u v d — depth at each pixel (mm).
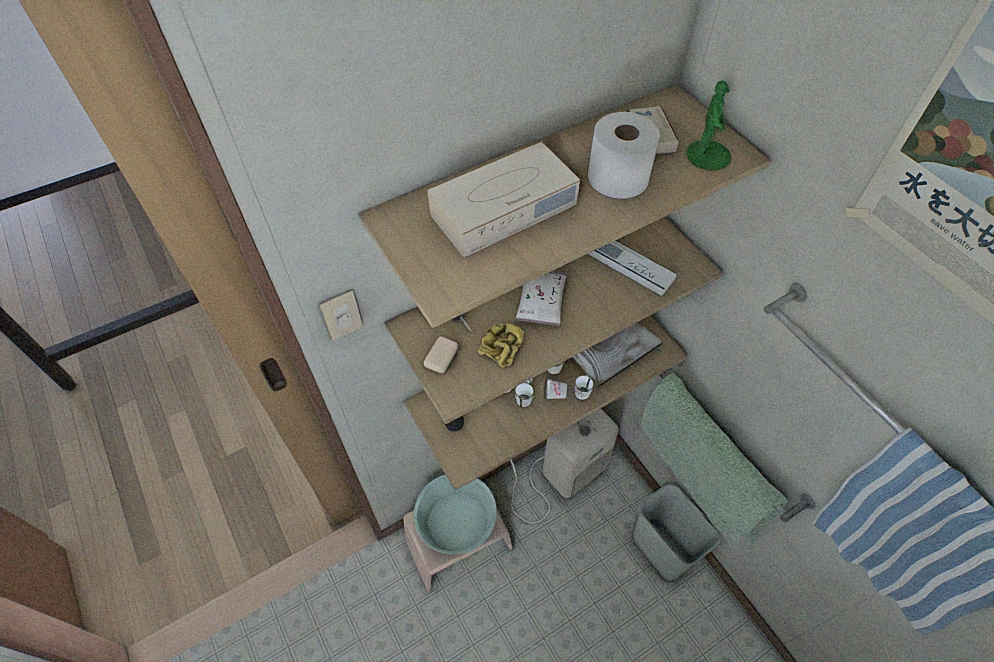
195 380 2622
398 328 1397
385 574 2202
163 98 950
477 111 1128
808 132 1146
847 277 1209
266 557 2231
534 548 2254
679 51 1298
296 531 2282
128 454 2440
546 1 1042
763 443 1666
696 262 1508
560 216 1141
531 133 1238
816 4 1031
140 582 2182
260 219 1046
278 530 2283
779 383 1509
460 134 1145
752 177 1306
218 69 843
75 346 2453
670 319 1792
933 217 1012
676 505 2149
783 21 1095
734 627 2116
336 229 1148
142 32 763
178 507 2327
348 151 1043
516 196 1083
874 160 1061
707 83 1302
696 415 1717
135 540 2260
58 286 2889
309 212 1089
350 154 1050
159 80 930
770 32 1126
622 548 2257
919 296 1097
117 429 2498
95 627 2102
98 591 2165
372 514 2082
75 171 1985
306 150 1000
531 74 1134
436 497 2106
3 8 1608
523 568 2216
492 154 1223
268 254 1106
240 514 2314
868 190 1090
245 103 895
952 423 1149
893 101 991
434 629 2106
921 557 1214
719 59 1249
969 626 1323
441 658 2059
